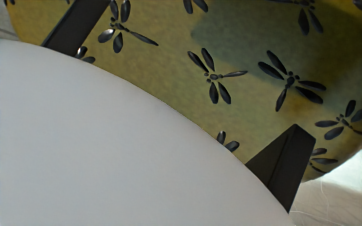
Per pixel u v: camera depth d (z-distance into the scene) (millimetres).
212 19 172
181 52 180
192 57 179
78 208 115
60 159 118
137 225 117
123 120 126
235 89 179
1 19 1770
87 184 117
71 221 114
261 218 130
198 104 186
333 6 159
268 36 169
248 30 170
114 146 122
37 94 124
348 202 351
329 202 355
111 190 118
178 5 174
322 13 161
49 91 125
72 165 118
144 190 120
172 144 127
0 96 123
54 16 189
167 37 179
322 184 352
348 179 345
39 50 132
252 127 183
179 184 123
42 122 121
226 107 183
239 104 181
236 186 130
